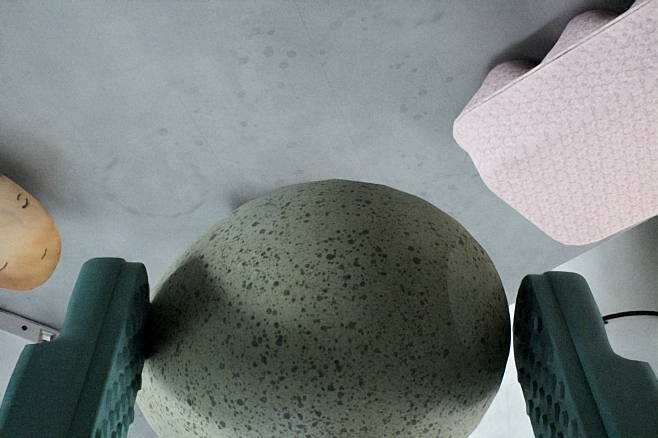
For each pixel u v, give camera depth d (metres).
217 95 0.518
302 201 0.166
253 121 0.533
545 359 0.153
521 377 0.170
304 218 0.162
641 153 0.445
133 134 0.543
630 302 1.730
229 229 0.170
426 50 0.490
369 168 0.563
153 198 0.588
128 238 0.621
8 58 0.498
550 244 0.620
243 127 0.537
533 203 0.476
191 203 0.592
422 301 0.153
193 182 0.576
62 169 0.568
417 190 0.579
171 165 0.564
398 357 0.151
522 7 0.467
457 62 0.496
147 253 0.634
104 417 0.139
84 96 0.520
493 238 0.616
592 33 0.434
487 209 0.592
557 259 0.633
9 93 0.519
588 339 0.152
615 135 0.436
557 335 0.153
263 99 0.519
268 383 0.154
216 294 0.161
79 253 0.635
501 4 0.466
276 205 0.168
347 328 0.151
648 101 0.419
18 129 0.541
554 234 0.496
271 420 0.155
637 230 1.829
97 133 0.543
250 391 0.155
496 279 0.166
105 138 0.546
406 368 0.152
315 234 0.158
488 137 0.462
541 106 0.445
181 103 0.523
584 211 0.480
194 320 0.163
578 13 0.469
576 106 0.432
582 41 0.437
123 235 0.619
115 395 0.144
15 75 0.508
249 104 0.523
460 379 0.156
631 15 0.421
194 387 0.163
